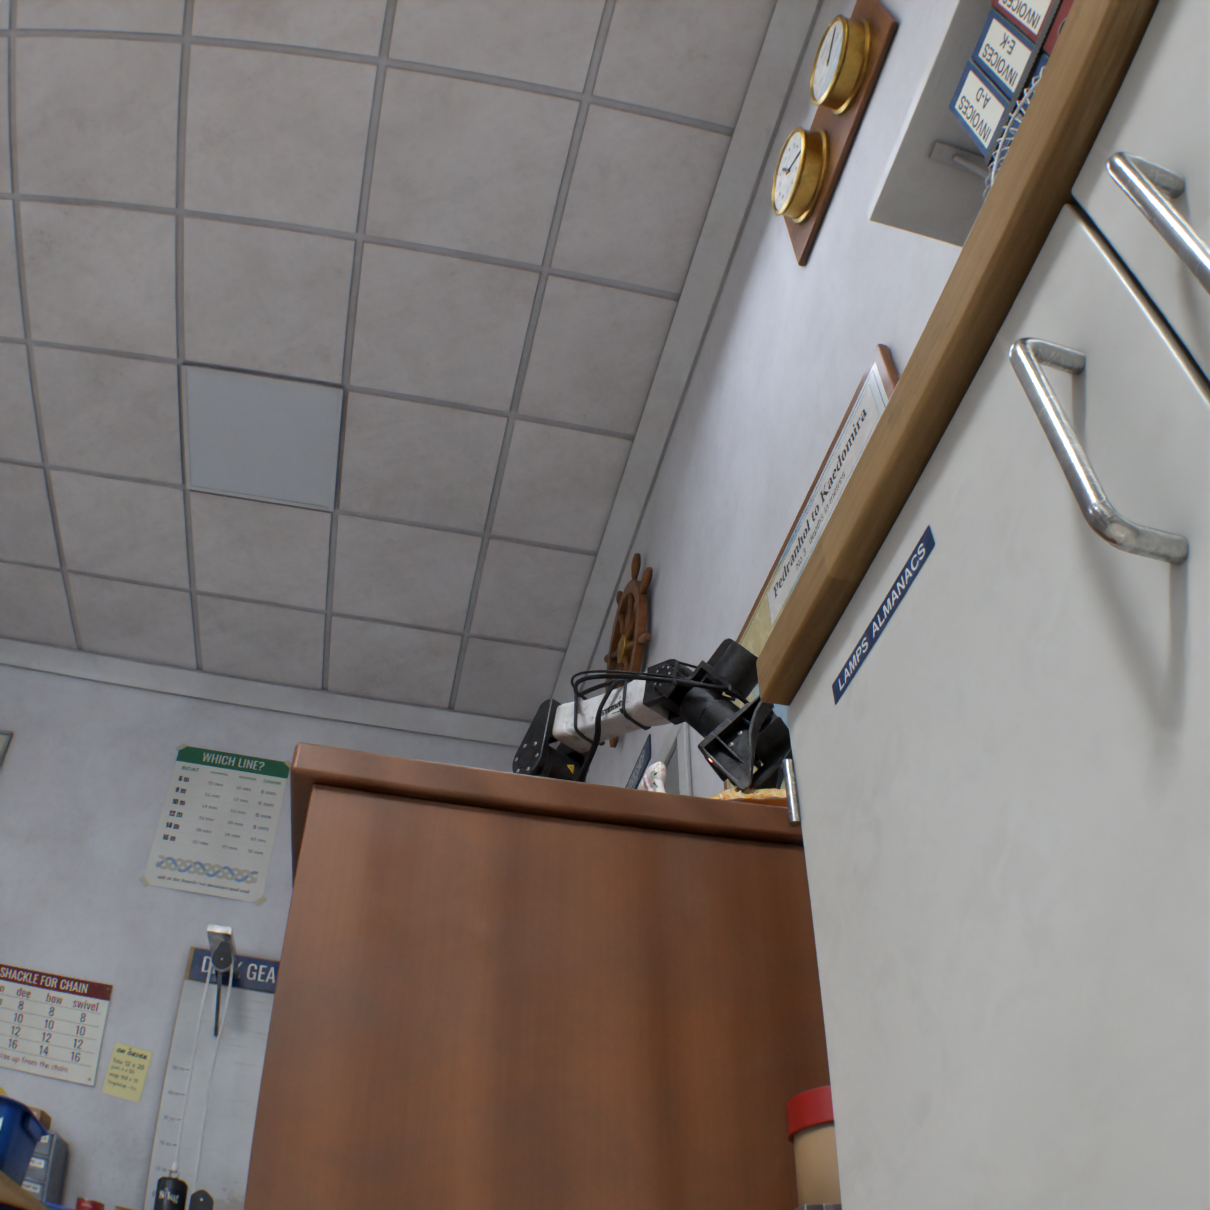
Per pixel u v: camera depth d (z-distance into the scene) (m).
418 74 2.701
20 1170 1.609
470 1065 0.711
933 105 1.157
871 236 1.951
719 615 2.627
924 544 0.567
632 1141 0.699
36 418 3.549
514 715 4.837
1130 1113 0.317
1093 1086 0.342
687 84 2.735
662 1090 0.730
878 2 2.011
